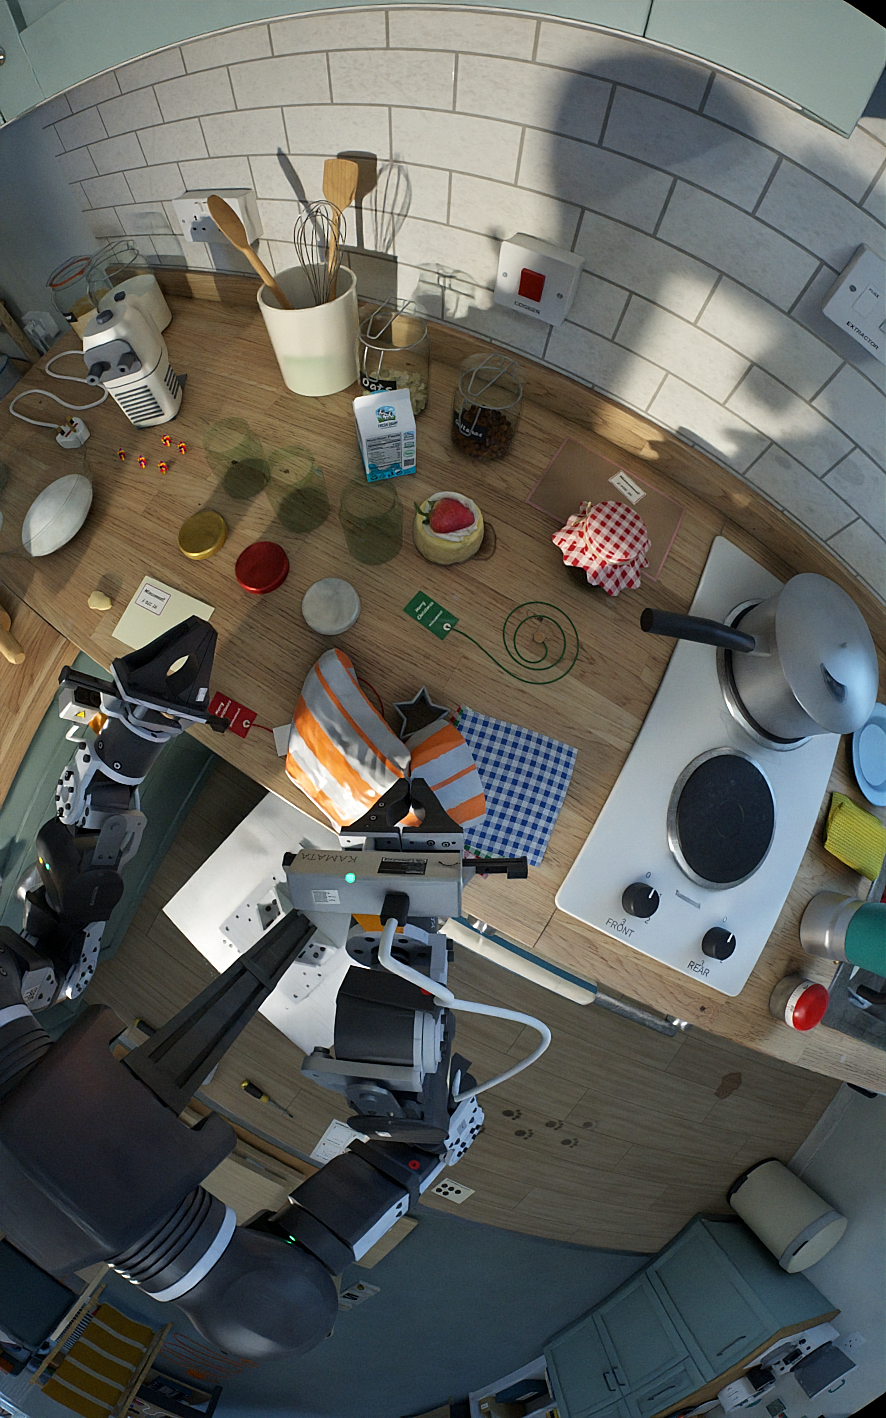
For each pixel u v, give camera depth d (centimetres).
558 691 49.7
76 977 37.5
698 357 37.8
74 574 52.8
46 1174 12.3
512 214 32.9
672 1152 112.6
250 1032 124.4
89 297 47.5
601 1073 120.8
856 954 34.0
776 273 23.5
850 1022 40.9
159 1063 29.6
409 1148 30.2
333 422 56.2
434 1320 95.5
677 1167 110.8
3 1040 18.2
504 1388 71.6
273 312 42.7
